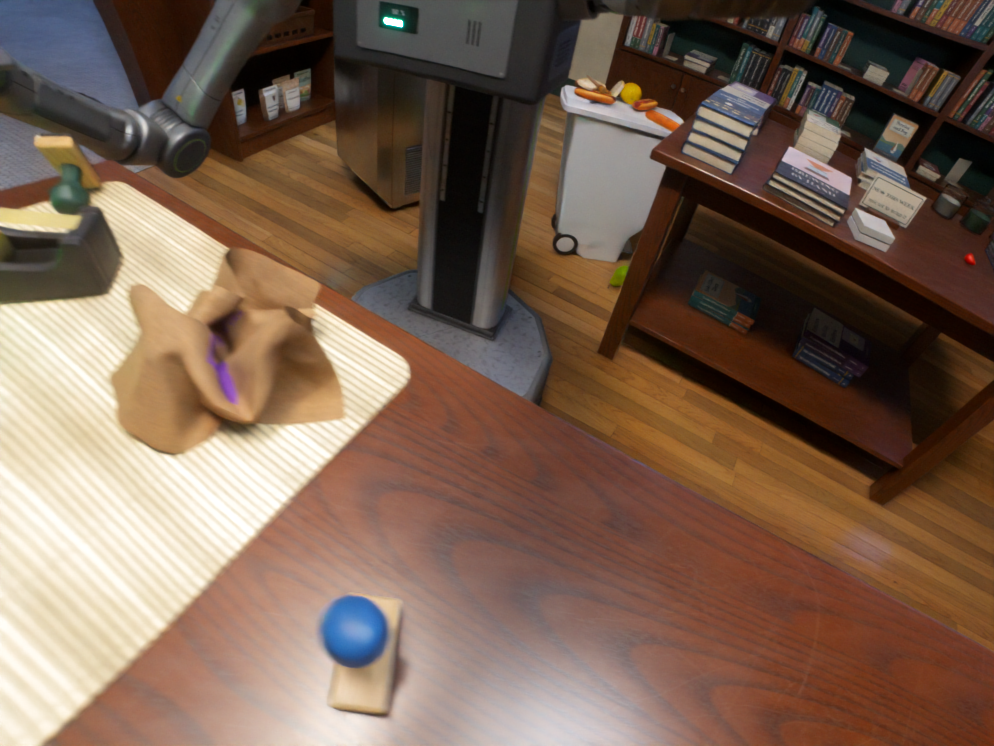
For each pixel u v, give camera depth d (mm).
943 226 1365
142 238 422
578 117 1658
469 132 973
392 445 341
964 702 283
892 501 1560
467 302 1292
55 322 340
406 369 382
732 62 2750
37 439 279
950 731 269
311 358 319
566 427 379
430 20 652
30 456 271
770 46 2590
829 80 2546
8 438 275
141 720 205
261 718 217
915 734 265
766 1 238
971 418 1208
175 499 276
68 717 199
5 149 1944
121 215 439
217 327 354
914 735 264
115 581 238
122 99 2456
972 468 1745
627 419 1589
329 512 300
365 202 2111
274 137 2310
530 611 285
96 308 357
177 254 417
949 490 1643
